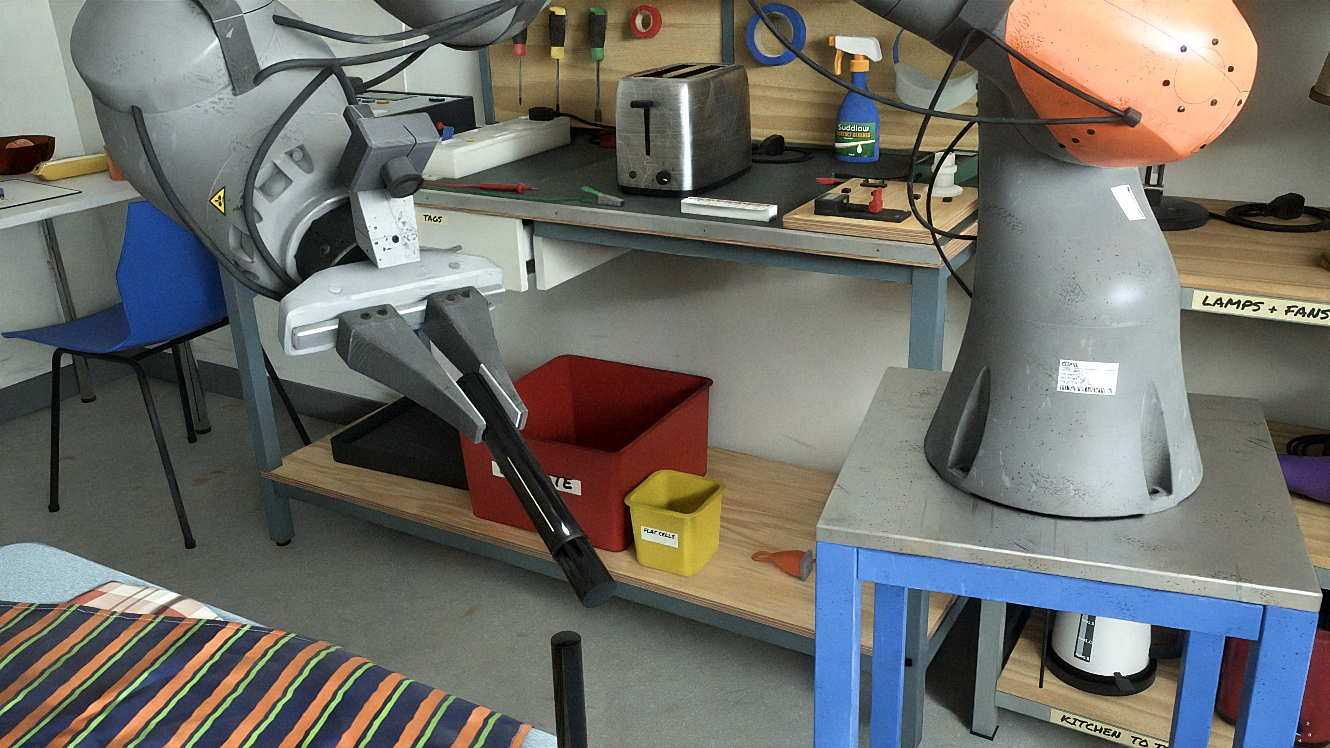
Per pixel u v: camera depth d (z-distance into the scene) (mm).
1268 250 1650
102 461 3141
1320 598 848
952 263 1687
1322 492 1699
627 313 2663
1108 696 1890
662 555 2121
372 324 521
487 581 2501
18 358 3429
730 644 2255
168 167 585
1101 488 952
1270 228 1739
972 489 1000
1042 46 823
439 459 2572
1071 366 944
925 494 1007
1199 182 1953
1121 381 943
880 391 1223
